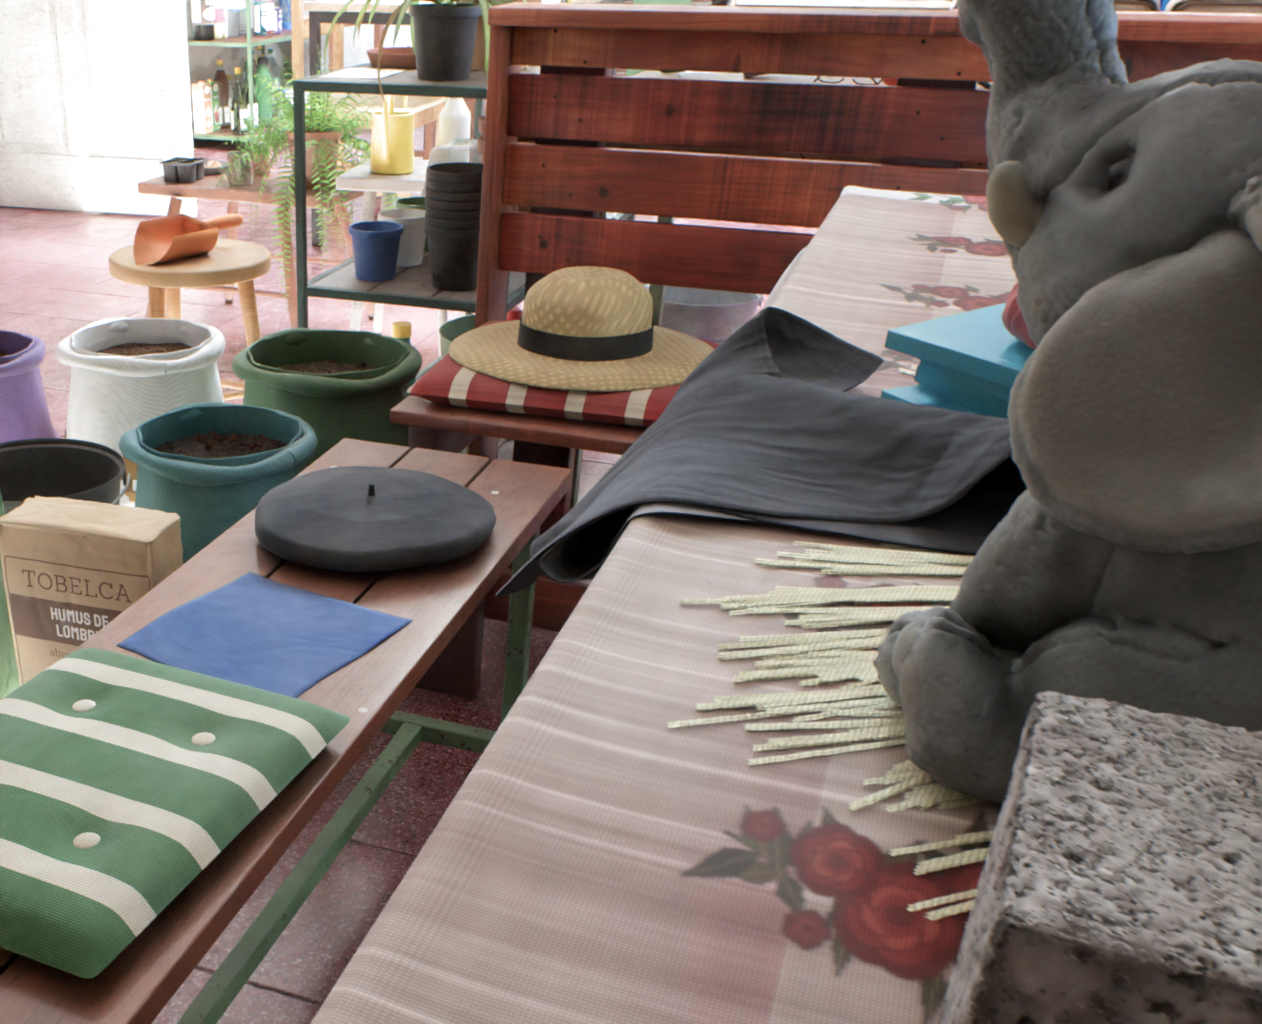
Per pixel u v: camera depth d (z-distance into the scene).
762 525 0.668
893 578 0.615
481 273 2.115
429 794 1.838
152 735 1.028
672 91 1.910
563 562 0.745
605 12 1.852
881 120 1.821
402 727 1.745
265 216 5.290
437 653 1.260
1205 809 0.274
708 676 0.537
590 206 2.034
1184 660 0.396
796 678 0.536
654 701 0.520
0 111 5.281
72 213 5.371
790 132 1.873
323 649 1.228
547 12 1.882
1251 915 0.245
